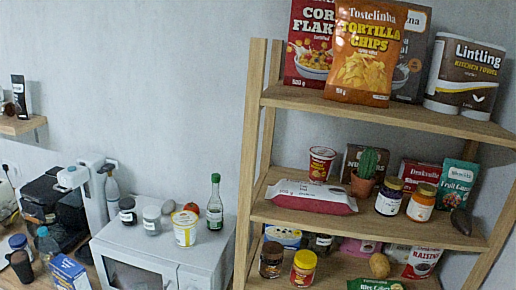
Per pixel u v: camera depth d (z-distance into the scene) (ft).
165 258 2.912
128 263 2.916
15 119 3.738
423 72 2.893
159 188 4.047
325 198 2.512
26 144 4.338
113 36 3.373
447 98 2.398
